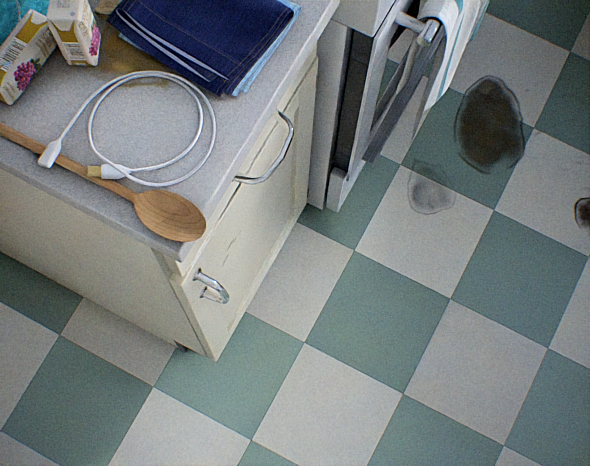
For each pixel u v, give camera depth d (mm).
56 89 977
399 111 1702
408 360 1798
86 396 1768
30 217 1205
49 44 967
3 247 1757
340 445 1743
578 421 1761
